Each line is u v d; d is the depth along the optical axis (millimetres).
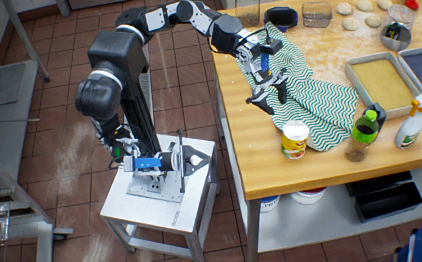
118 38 1078
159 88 2668
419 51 1383
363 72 1346
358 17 1575
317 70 1407
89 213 2122
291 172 1155
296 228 1743
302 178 1140
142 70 1224
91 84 1004
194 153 1028
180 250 1809
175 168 1032
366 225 1720
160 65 2812
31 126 2553
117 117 1118
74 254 1980
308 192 1675
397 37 1399
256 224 1412
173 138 1802
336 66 1411
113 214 1587
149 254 1950
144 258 1940
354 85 1332
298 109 1269
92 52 1055
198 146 1762
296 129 1130
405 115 1248
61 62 2929
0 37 3018
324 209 1788
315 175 1142
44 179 2284
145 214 1575
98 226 2068
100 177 2260
